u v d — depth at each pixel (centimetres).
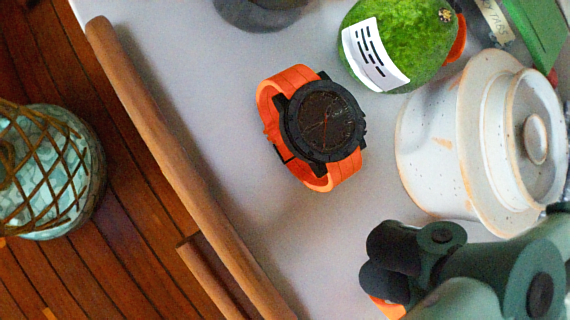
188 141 21.1
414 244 7.0
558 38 23.7
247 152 22.1
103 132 99.6
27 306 89.8
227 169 21.7
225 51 21.9
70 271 95.1
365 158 24.4
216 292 29.9
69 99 96.6
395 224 7.8
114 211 100.0
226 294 30.2
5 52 89.5
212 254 30.6
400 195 25.1
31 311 90.1
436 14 15.4
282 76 17.3
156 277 102.7
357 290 24.0
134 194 101.8
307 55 23.4
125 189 101.1
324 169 16.9
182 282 104.8
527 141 16.9
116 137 100.7
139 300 100.8
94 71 99.0
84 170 78.5
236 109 22.0
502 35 24.8
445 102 20.0
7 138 75.2
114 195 100.2
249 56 22.3
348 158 17.4
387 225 7.8
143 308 101.0
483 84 18.1
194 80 21.3
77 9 19.2
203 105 21.4
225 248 18.5
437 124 20.4
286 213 22.7
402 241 7.2
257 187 22.2
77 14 19.2
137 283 101.5
